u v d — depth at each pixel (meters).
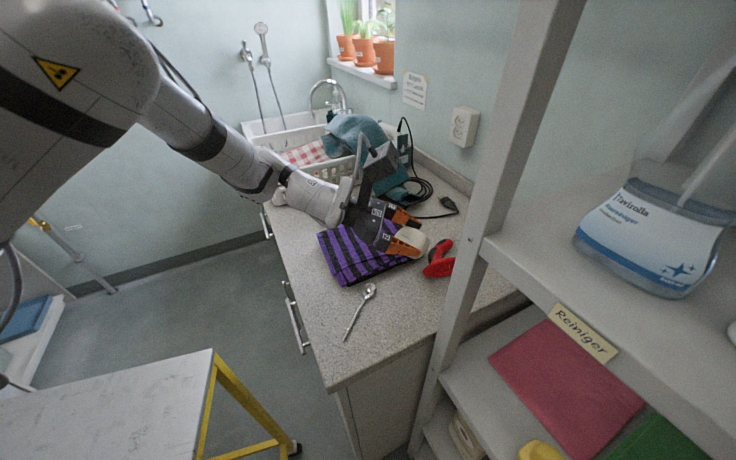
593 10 0.460
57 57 0.165
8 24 0.151
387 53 1.083
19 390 1.235
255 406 0.728
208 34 1.297
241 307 1.639
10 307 0.286
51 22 0.158
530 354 0.550
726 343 0.202
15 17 0.151
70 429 0.452
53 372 1.375
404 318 0.540
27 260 1.485
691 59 0.381
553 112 0.568
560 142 0.573
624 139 0.476
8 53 0.154
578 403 0.481
